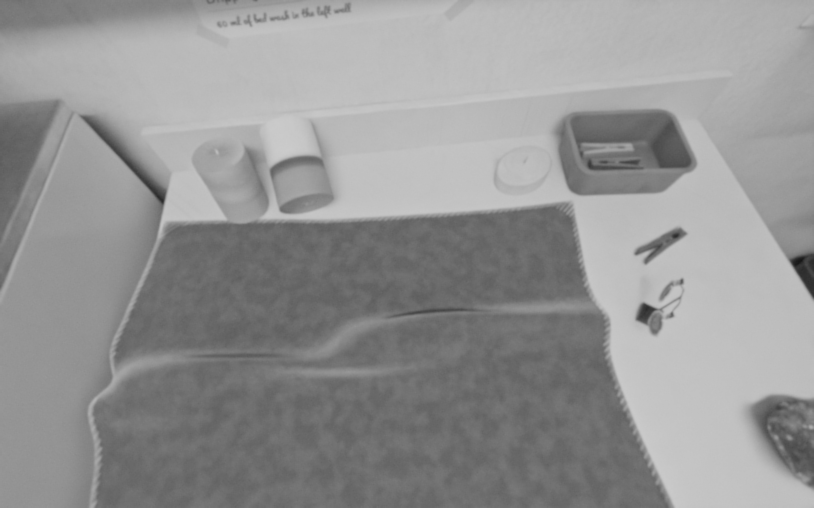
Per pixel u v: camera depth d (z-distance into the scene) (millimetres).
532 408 439
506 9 468
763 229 538
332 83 533
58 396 415
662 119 572
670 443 421
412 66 522
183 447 433
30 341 390
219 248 552
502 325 455
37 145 426
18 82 488
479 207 572
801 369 451
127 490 416
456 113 576
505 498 401
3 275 370
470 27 483
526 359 463
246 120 559
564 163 586
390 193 590
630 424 428
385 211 575
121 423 431
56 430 408
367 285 516
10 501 355
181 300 517
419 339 439
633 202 566
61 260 436
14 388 369
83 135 488
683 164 538
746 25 517
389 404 446
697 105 609
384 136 602
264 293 517
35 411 387
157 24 445
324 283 521
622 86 564
